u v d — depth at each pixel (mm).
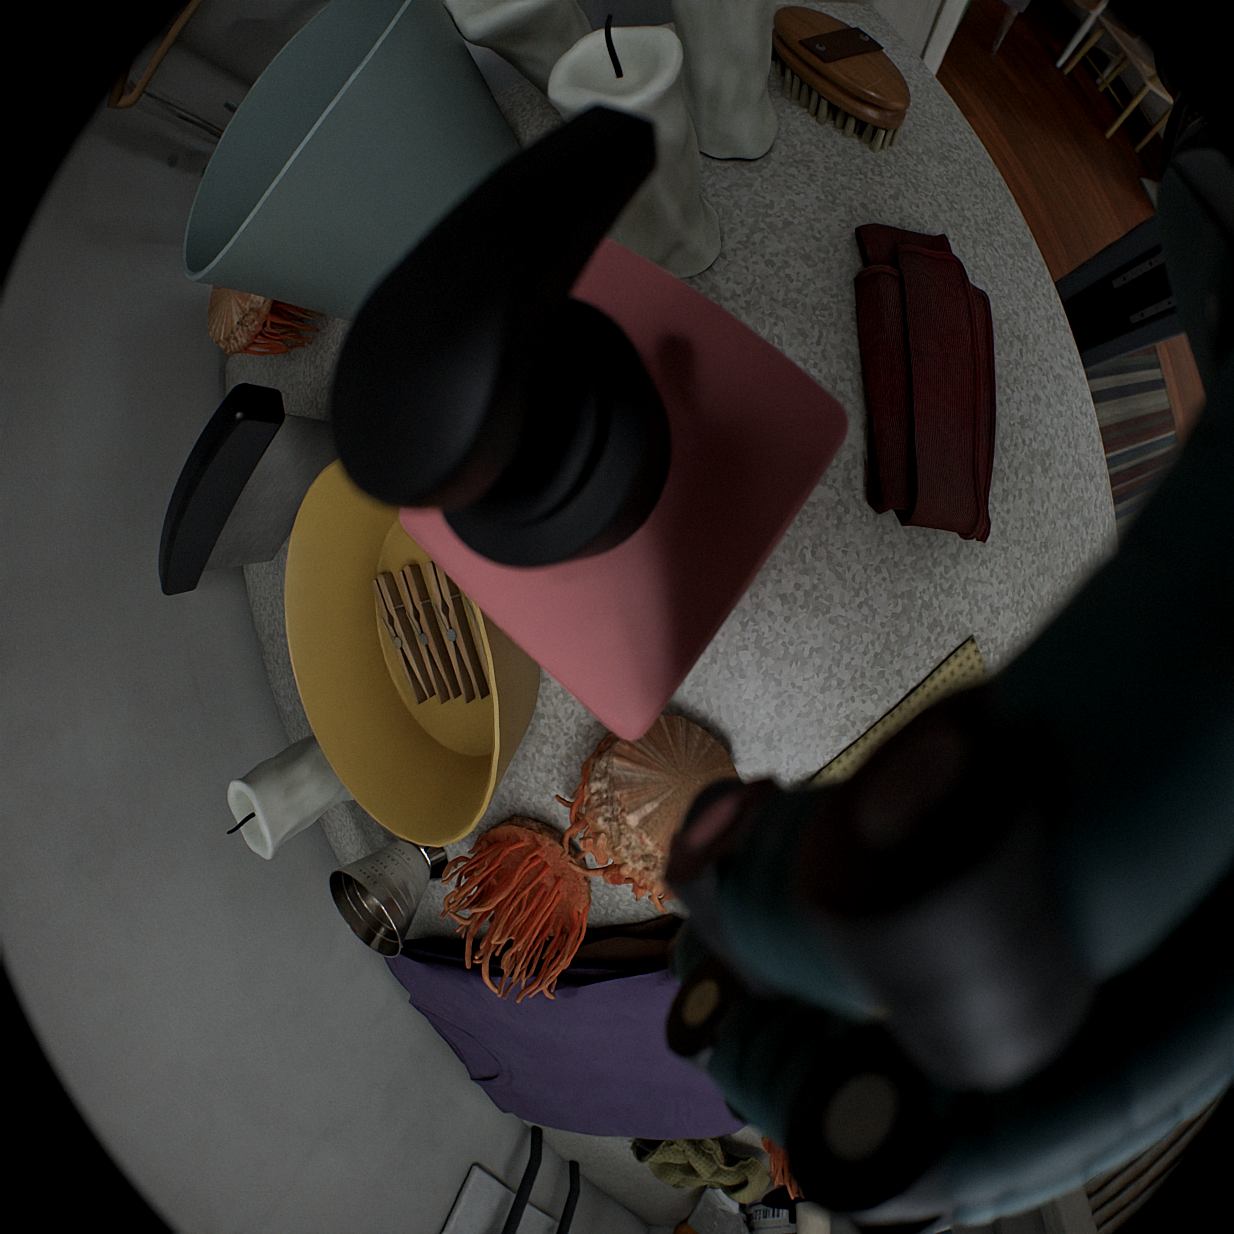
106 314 97
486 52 335
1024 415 161
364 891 230
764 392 74
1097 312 303
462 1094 305
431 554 93
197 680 213
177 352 190
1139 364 670
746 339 74
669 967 58
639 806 163
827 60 107
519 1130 341
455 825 183
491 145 123
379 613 241
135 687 153
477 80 95
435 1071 293
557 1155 366
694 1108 225
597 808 167
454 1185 217
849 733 207
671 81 75
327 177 73
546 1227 255
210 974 141
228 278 81
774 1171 221
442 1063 307
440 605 220
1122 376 710
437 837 180
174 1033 86
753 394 74
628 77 80
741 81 113
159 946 110
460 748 245
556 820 245
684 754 192
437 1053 309
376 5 54
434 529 90
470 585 92
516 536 55
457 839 175
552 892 218
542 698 233
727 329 74
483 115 108
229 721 237
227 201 85
